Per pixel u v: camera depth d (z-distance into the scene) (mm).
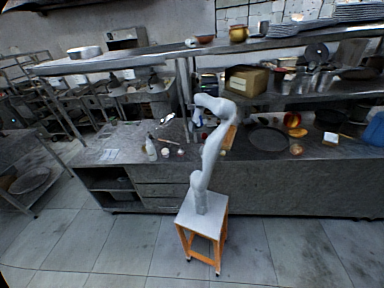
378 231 1474
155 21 2696
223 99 735
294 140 1288
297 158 1132
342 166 1133
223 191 1414
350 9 1003
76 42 2994
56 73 1091
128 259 1514
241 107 1492
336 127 1273
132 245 1607
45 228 1866
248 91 1131
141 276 1400
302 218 1627
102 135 1714
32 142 1983
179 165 1257
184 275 1370
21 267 1571
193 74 1381
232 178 1304
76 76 1111
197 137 1469
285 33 912
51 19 2817
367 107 1307
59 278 1465
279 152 1200
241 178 1295
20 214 2060
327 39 878
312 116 1532
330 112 1340
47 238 1770
